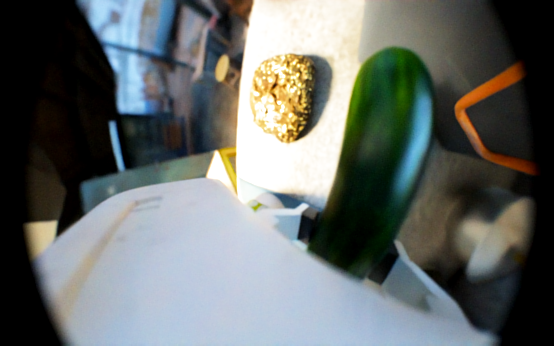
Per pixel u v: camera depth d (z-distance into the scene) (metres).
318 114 0.123
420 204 0.075
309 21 0.090
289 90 0.100
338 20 0.075
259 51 0.136
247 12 0.684
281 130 0.127
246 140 0.191
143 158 2.117
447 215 0.051
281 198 0.179
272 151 0.169
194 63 0.915
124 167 1.666
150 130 2.388
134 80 2.667
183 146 2.329
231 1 0.526
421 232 0.075
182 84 2.259
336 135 0.119
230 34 1.042
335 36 0.084
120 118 1.315
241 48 1.024
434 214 0.063
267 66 0.102
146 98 3.683
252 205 0.144
